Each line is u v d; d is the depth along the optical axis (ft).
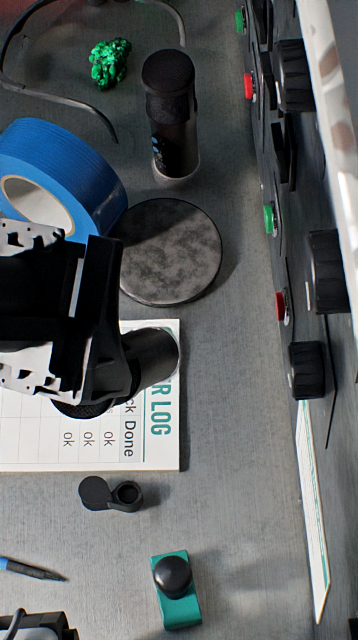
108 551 3.069
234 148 3.697
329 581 2.277
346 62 0.564
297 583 2.997
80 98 3.838
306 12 0.599
